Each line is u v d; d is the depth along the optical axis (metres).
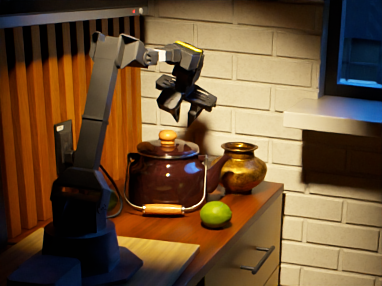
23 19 1.290
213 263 1.470
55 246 1.248
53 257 1.229
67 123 1.611
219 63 1.951
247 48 1.923
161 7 1.931
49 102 1.549
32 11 1.315
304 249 2.083
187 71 1.657
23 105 1.450
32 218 1.533
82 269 1.259
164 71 1.988
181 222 1.636
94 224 1.270
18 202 1.476
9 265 1.313
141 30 1.963
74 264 1.208
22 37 1.418
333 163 1.982
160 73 2.001
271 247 1.803
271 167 2.020
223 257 1.544
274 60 1.922
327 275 2.093
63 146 1.604
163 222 1.627
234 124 2.008
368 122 1.700
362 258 2.058
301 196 2.031
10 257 1.347
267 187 1.942
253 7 1.885
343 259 2.070
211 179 1.732
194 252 1.439
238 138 2.011
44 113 1.527
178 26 1.940
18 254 1.363
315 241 2.067
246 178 1.809
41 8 1.341
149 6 1.936
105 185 1.279
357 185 1.988
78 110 1.670
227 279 1.594
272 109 1.973
